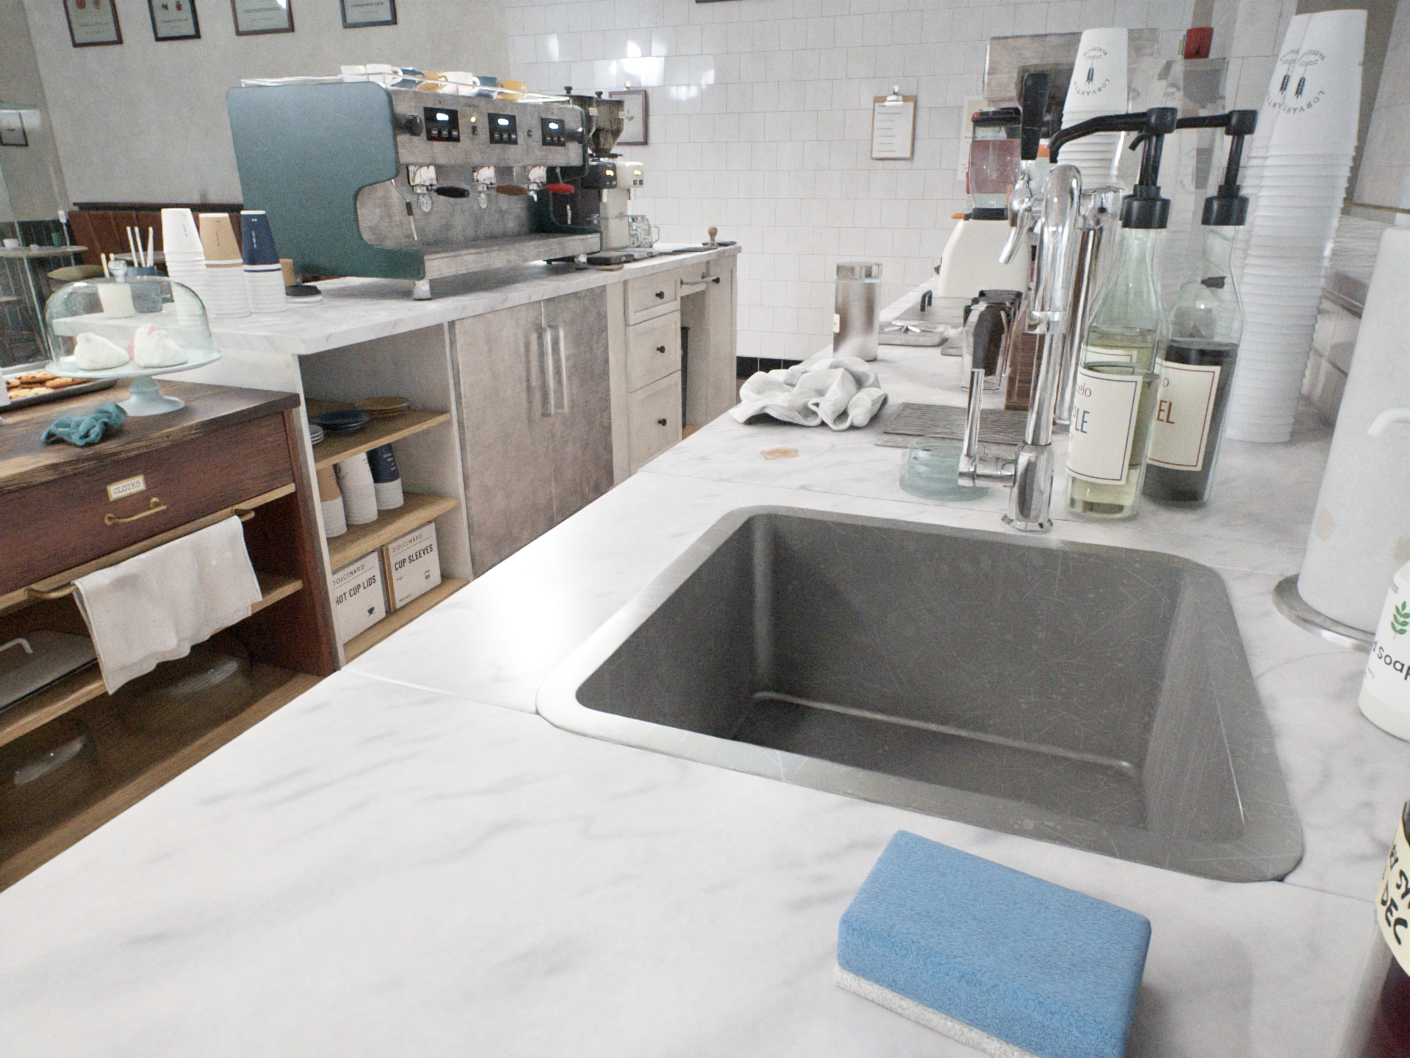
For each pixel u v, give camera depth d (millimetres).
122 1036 369
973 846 471
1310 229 1072
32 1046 365
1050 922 376
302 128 2461
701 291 4201
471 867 458
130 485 1674
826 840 475
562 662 649
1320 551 691
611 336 3399
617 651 665
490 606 733
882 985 377
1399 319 614
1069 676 865
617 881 449
